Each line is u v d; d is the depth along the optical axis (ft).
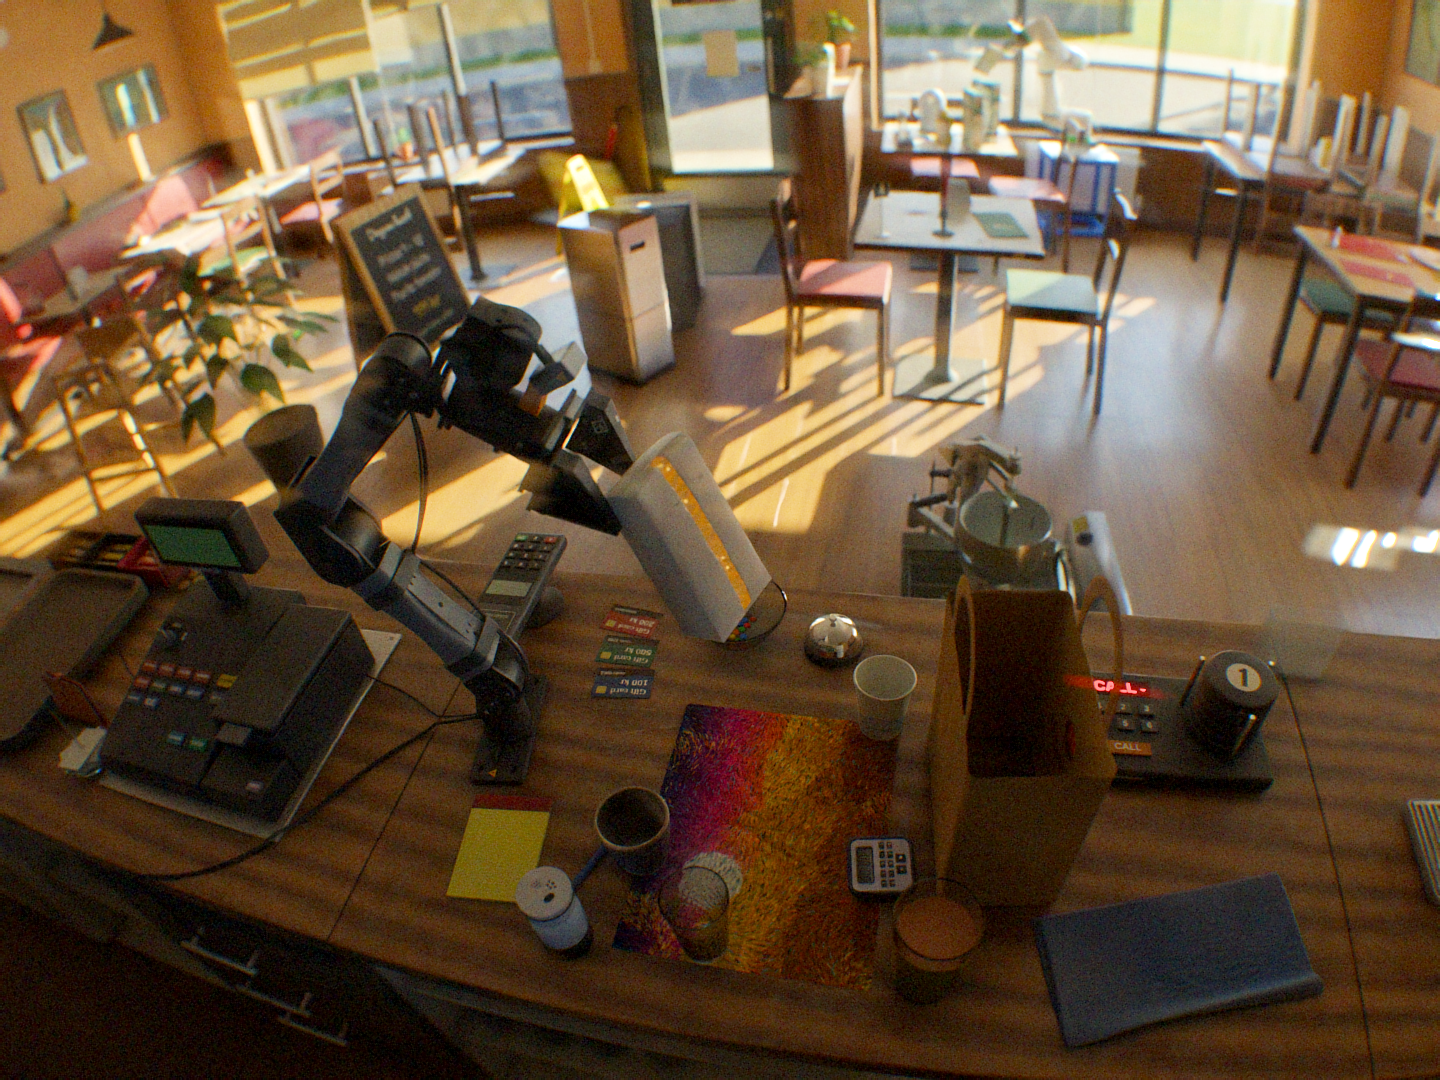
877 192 9.363
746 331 13.443
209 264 18.485
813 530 9.415
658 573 2.811
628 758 3.579
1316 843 2.846
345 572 2.961
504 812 3.382
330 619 3.851
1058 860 2.633
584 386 12.522
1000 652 3.132
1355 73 12.653
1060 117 14.103
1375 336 12.254
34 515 11.813
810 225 14.207
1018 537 7.380
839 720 3.623
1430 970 2.340
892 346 12.640
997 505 7.333
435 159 15.297
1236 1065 2.285
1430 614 7.419
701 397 11.907
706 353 12.959
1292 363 11.597
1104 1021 2.483
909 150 13.023
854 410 11.281
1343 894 2.660
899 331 13.023
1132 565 8.497
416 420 2.817
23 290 14.231
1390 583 7.838
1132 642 3.778
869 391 11.639
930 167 15.260
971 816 2.486
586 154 17.994
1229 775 3.055
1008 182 14.290
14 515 11.933
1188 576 8.282
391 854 3.282
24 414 13.911
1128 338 12.421
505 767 3.549
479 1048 4.532
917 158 16.558
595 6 15.606
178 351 16.408
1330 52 12.573
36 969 5.770
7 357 14.272
